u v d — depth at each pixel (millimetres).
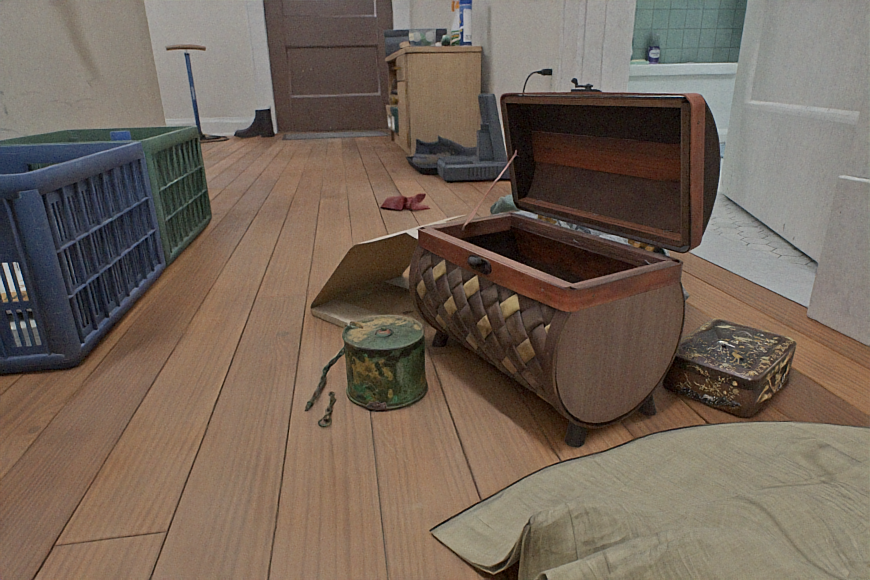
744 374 555
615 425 560
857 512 419
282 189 1893
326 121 4218
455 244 607
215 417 589
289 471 503
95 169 781
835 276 748
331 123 4228
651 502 434
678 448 517
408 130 2470
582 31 1495
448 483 484
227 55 3961
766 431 540
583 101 574
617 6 1472
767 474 478
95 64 1632
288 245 1222
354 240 1251
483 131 1954
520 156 718
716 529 359
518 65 2053
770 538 382
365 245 754
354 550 416
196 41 3901
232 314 856
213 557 413
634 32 3379
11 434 567
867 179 700
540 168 726
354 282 860
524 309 519
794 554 373
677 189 558
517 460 511
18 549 424
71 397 637
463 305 600
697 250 1109
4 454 536
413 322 639
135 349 747
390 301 886
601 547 376
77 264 719
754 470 483
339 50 4077
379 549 417
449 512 451
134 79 1940
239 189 1910
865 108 696
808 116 1067
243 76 4023
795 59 1170
